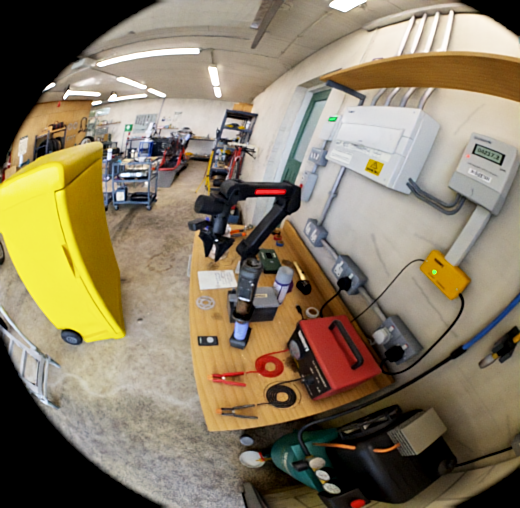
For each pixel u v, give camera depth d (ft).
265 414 1.268
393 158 1.529
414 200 1.728
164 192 10.045
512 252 0.922
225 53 3.942
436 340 1.415
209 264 2.740
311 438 1.342
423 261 1.646
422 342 1.539
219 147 10.330
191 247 6.772
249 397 1.381
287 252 3.612
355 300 2.434
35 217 0.800
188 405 2.529
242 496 0.816
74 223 1.531
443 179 1.425
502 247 0.997
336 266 2.579
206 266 2.685
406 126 1.346
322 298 2.855
